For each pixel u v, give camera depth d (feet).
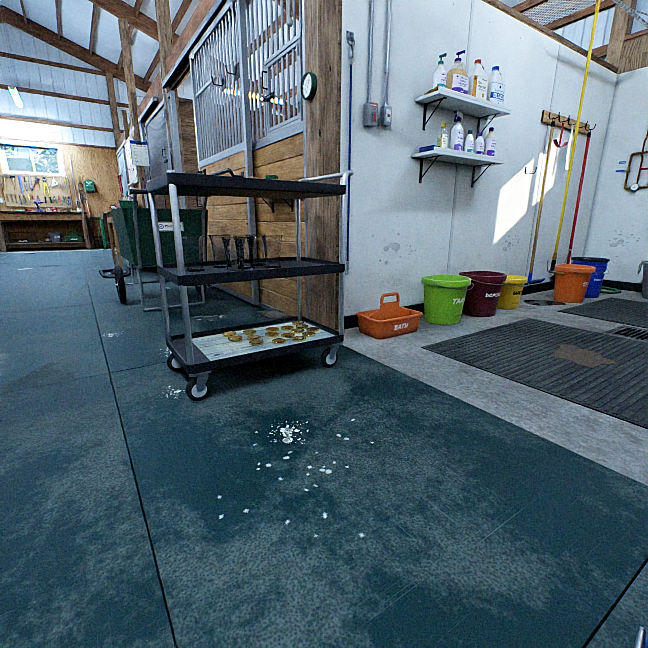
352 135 7.290
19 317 9.141
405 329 7.859
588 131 12.169
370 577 2.509
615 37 12.435
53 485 3.363
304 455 3.811
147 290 12.743
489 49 8.863
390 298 8.896
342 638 2.141
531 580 2.493
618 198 13.001
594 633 2.204
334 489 3.330
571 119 11.437
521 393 5.212
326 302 7.873
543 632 2.177
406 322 7.801
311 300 7.971
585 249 14.076
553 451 3.898
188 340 4.598
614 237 13.264
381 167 7.863
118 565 2.587
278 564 2.600
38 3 24.510
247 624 2.213
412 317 7.857
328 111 6.901
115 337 7.615
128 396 5.069
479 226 10.189
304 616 2.259
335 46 6.689
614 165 12.958
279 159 8.307
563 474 3.543
